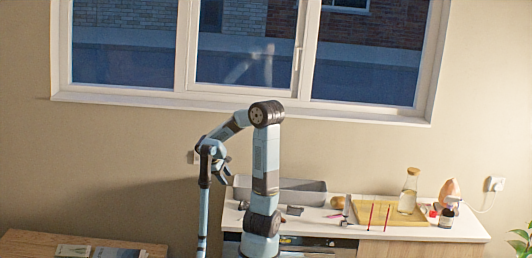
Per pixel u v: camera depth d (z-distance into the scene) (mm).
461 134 3015
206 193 2114
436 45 2973
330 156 3043
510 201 3171
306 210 2866
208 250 3234
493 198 3160
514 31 2819
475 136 3021
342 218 2809
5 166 3028
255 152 2321
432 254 2729
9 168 3033
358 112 3081
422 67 3024
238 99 3057
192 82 3036
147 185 3082
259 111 2252
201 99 3052
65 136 2973
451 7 2772
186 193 3103
